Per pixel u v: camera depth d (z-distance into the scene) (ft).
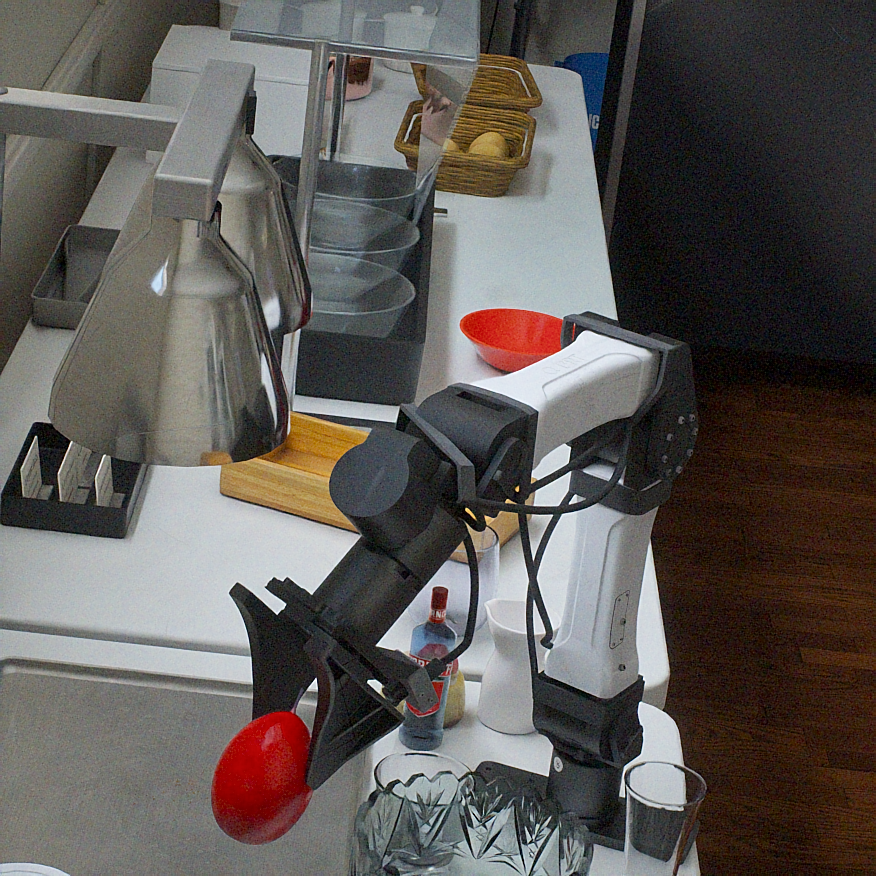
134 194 11.604
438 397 5.584
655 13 15.501
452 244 11.455
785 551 14.478
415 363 9.421
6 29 9.781
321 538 8.312
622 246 16.119
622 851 6.676
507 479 5.483
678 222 16.044
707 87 15.682
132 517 8.294
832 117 15.741
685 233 16.073
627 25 15.823
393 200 11.560
